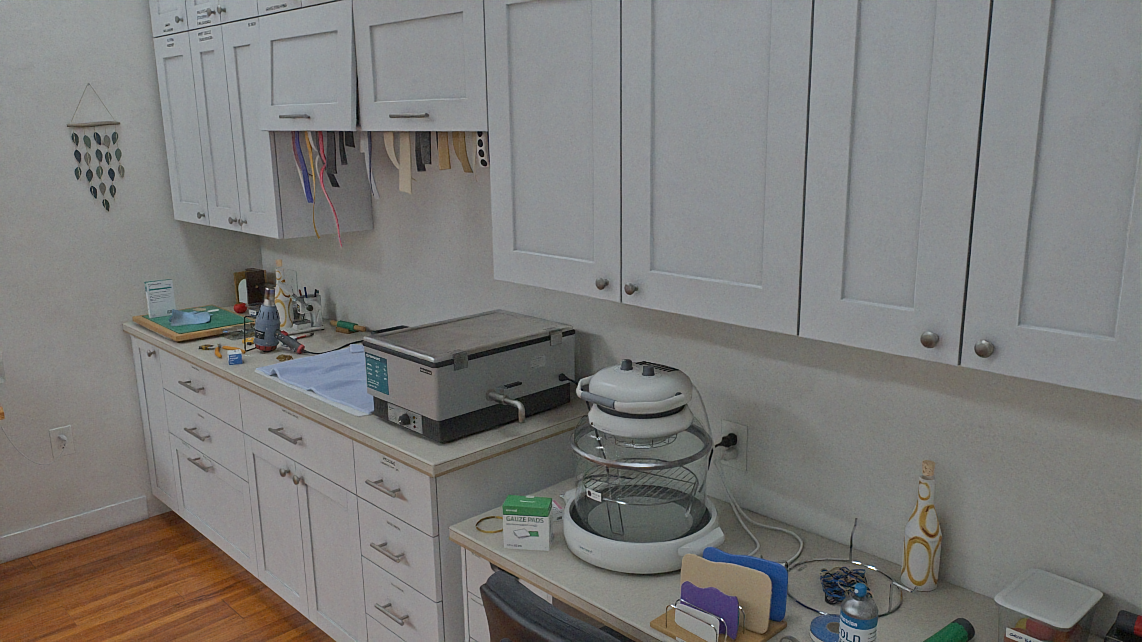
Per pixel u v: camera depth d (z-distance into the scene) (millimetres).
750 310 1741
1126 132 1238
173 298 3759
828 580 1955
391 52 2483
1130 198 1248
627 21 1840
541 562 2065
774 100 1622
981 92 1361
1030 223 1348
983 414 1840
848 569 1978
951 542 1939
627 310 2527
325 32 2698
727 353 2295
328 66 2710
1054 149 1308
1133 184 1243
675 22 1763
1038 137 1317
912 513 1915
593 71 1933
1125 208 1255
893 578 1971
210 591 3376
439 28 2309
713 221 1779
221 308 3899
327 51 2706
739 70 1675
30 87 3436
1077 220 1302
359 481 2540
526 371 2462
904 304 1517
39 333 3591
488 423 2410
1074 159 1291
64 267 3617
